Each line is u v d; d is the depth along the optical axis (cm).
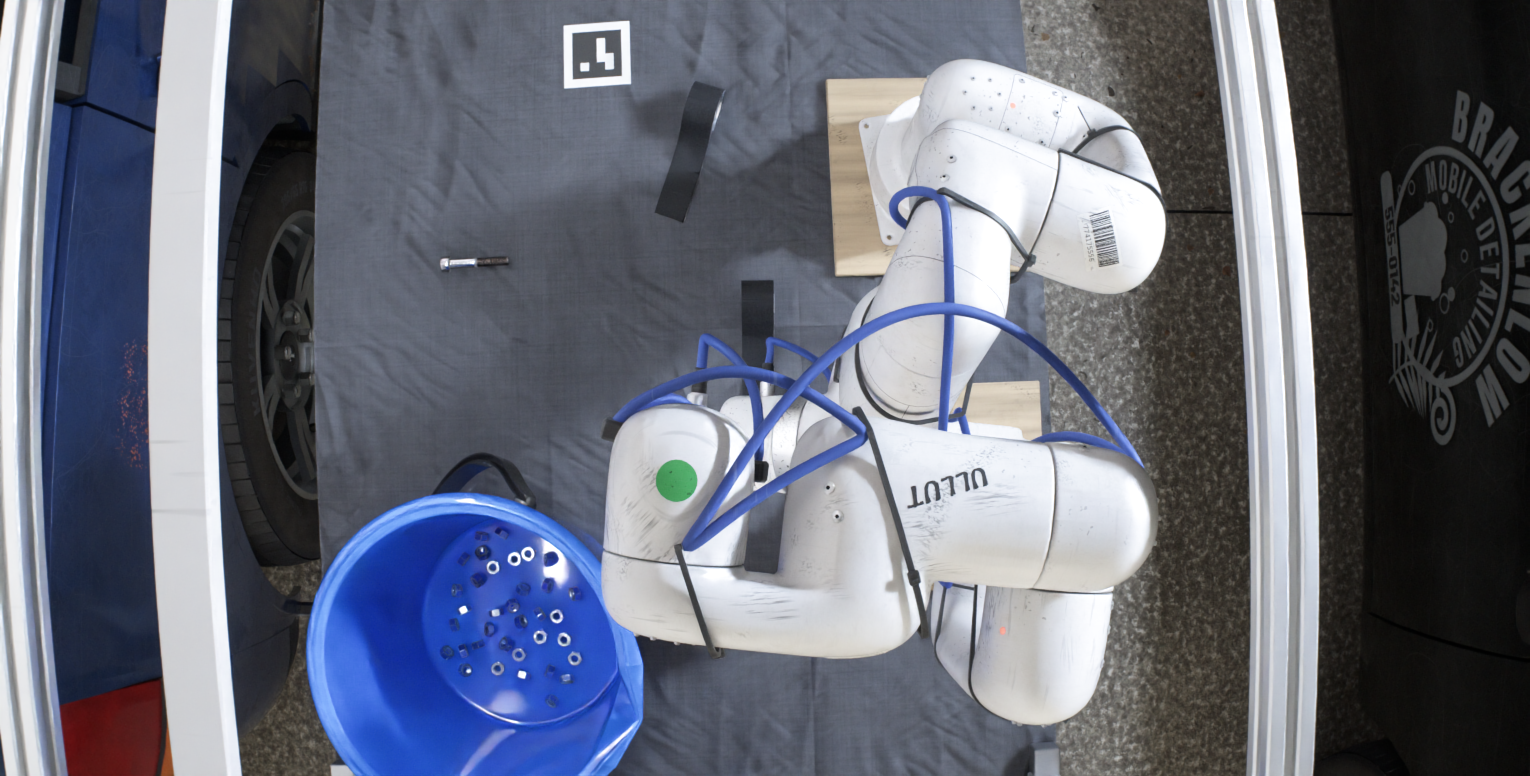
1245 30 59.4
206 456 56.9
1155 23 207.2
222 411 143.0
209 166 57.7
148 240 121.8
